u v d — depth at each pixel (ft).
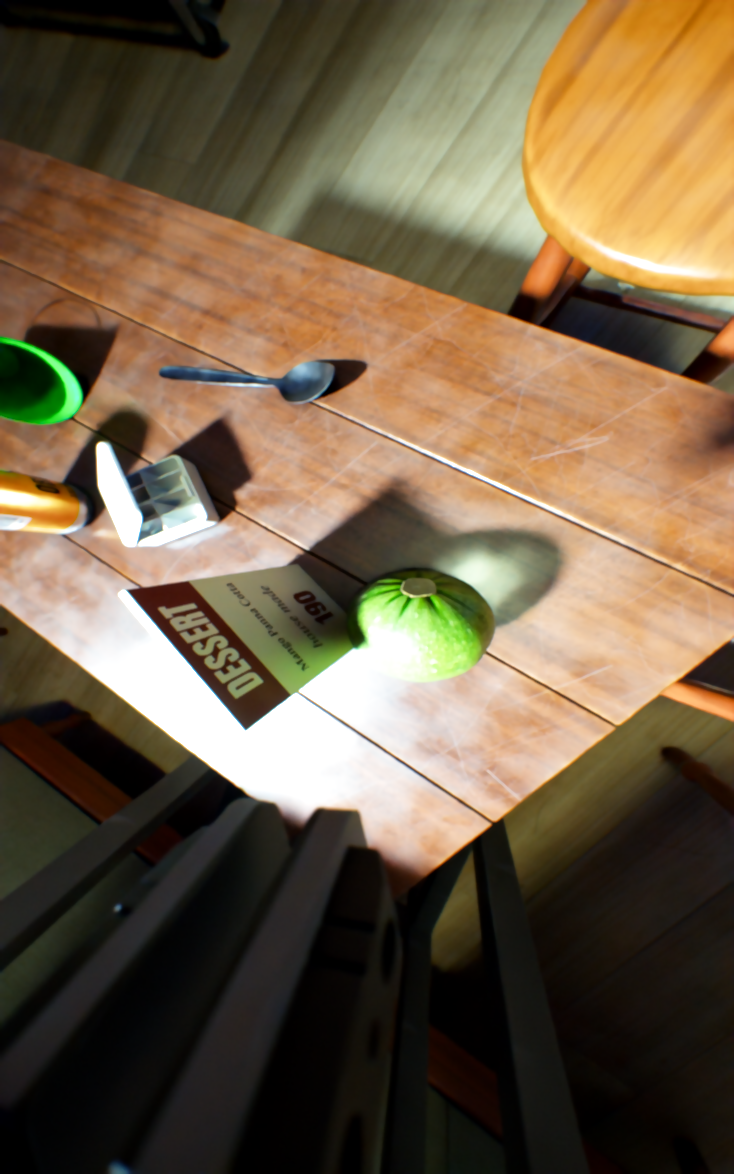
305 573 0.896
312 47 2.367
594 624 0.746
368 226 2.308
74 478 1.090
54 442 1.106
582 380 0.738
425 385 0.818
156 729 2.859
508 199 2.096
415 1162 1.165
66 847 2.003
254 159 2.496
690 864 1.966
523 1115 0.732
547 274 0.974
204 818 2.768
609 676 0.742
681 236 0.664
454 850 0.833
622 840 2.046
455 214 2.172
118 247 1.023
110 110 2.791
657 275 0.705
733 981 1.933
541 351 0.756
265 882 0.181
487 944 1.112
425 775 0.848
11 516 0.874
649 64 0.669
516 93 2.068
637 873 2.032
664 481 0.707
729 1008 1.941
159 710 1.036
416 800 0.853
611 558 0.734
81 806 2.241
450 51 2.152
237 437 0.945
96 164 2.841
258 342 0.921
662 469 0.707
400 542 0.844
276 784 0.947
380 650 0.574
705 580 0.698
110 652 1.075
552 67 0.720
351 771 0.892
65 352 1.084
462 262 2.171
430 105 2.190
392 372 0.836
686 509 0.699
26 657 3.200
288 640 0.648
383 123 2.265
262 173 2.484
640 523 0.720
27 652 3.195
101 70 2.801
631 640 0.730
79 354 1.071
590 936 2.104
